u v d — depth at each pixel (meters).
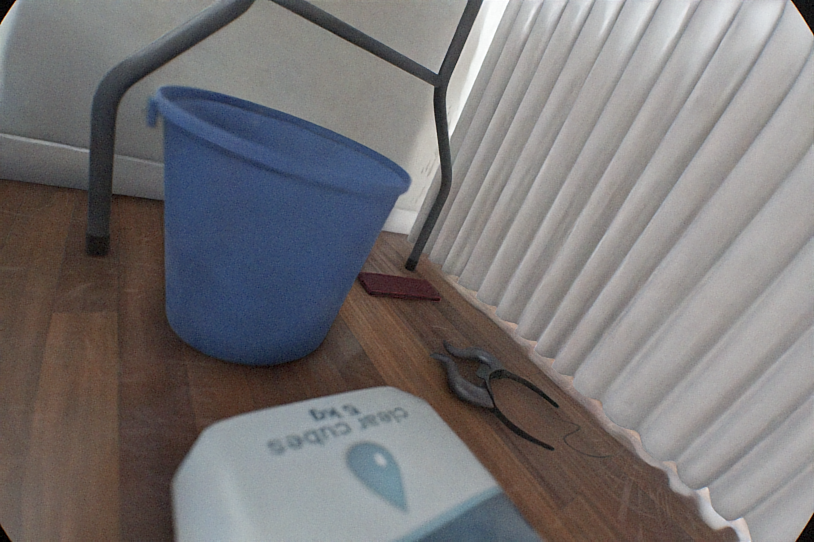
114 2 0.543
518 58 0.811
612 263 0.652
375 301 0.701
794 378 0.463
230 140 0.293
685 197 0.557
